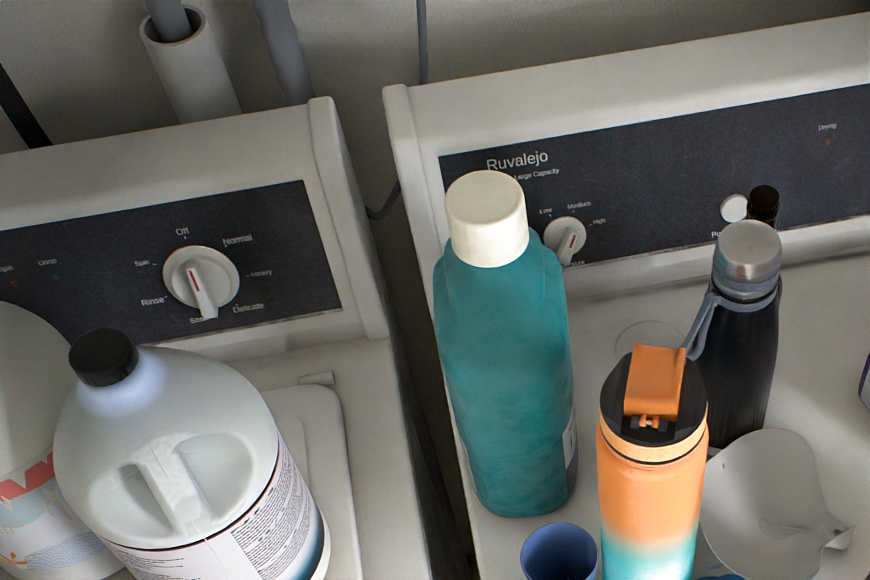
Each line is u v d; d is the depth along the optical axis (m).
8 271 0.925
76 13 0.961
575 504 0.957
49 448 0.768
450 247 0.789
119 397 0.671
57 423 0.718
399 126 0.922
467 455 0.889
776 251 0.773
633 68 0.959
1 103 0.963
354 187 0.983
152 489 0.699
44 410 0.752
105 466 0.688
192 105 0.985
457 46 1.072
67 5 0.953
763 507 0.938
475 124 0.928
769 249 0.774
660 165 0.978
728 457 0.930
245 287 0.982
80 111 1.045
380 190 1.208
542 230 1.002
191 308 0.987
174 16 0.923
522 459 0.862
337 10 1.012
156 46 0.932
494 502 0.925
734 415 0.911
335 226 0.954
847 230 1.074
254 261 0.965
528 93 0.946
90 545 0.861
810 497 0.951
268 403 0.994
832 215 1.056
